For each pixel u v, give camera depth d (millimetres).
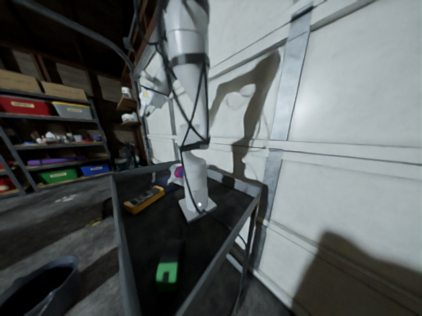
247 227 732
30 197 1641
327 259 427
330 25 317
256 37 430
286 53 378
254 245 685
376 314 383
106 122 2597
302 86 388
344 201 378
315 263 486
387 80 275
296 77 374
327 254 423
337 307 463
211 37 605
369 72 290
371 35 276
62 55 2023
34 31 1637
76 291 650
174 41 184
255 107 520
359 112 315
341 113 339
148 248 260
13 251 900
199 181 337
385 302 342
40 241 986
